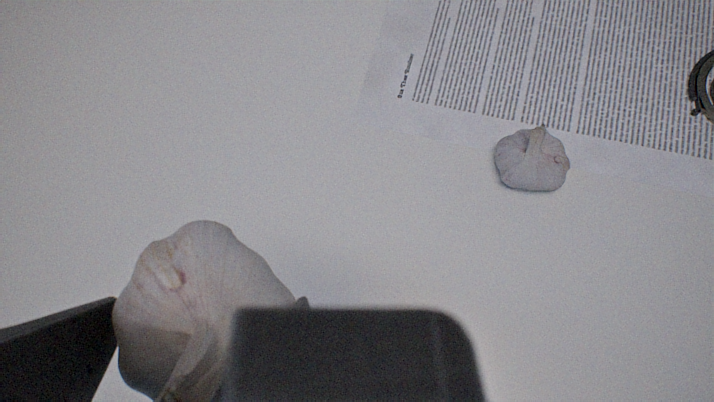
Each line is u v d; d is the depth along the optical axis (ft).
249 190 1.467
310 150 1.490
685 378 1.180
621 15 1.533
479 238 1.346
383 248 1.365
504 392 1.211
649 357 1.203
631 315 1.239
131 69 1.664
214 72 1.624
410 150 1.455
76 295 1.413
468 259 1.330
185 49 1.669
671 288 1.251
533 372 1.219
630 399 1.177
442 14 1.605
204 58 1.648
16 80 1.701
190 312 0.420
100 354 0.451
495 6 1.593
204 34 1.682
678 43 1.479
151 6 1.749
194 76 1.627
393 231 1.378
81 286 1.421
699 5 1.515
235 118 1.556
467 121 1.467
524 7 1.580
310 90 1.562
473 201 1.383
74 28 1.752
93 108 1.627
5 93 1.687
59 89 1.668
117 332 0.438
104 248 1.454
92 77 1.670
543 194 1.368
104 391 1.314
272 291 0.472
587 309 1.255
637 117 1.414
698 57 1.457
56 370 0.386
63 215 1.505
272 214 1.434
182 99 1.602
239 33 1.667
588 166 1.381
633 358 1.206
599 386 1.193
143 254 0.459
